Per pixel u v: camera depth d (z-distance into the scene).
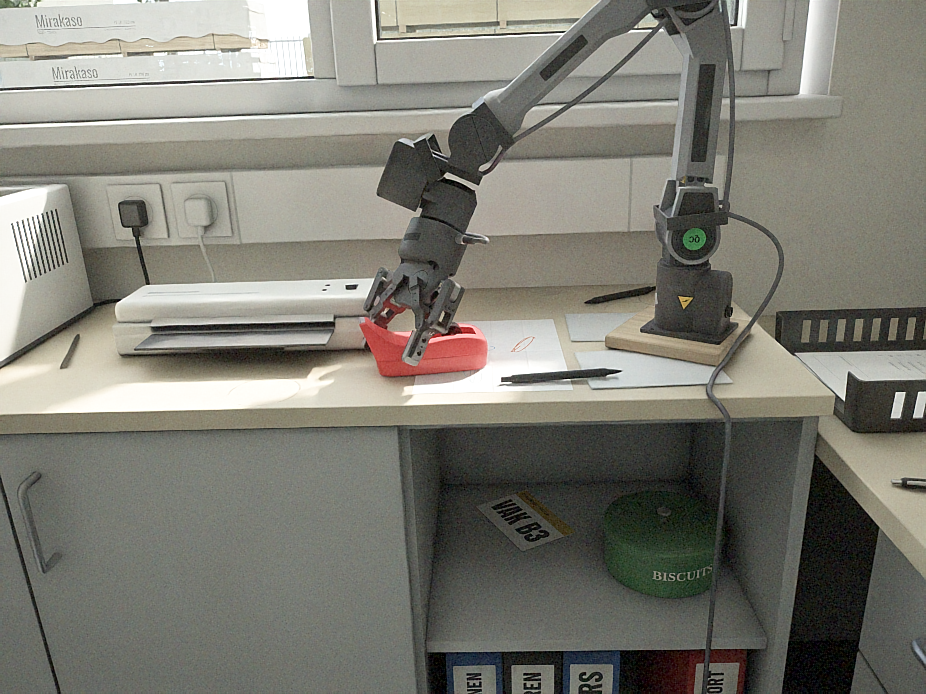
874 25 1.092
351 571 0.901
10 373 0.945
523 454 1.330
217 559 0.900
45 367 0.960
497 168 1.126
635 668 1.392
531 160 1.136
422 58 1.126
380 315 0.922
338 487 0.862
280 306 0.962
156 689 0.971
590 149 1.162
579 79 1.151
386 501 0.867
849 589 1.424
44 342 1.055
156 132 1.111
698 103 0.842
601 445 1.321
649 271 1.225
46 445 0.853
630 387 0.833
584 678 1.017
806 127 1.143
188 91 1.171
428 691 1.008
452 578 1.101
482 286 1.240
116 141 1.117
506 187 1.135
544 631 0.991
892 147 1.149
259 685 0.964
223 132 1.108
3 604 0.931
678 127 0.875
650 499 1.146
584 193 1.135
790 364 0.879
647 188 1.130
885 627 0.771
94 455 0.856
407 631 0.929
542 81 0.843
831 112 1.078
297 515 0.876
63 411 0.828
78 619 0.936
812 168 1.163
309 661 0.949
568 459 1.332
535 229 1.156
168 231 1.171
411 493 0.884
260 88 1.167
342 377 0.892
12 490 0.874
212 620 0.931
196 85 1.168
